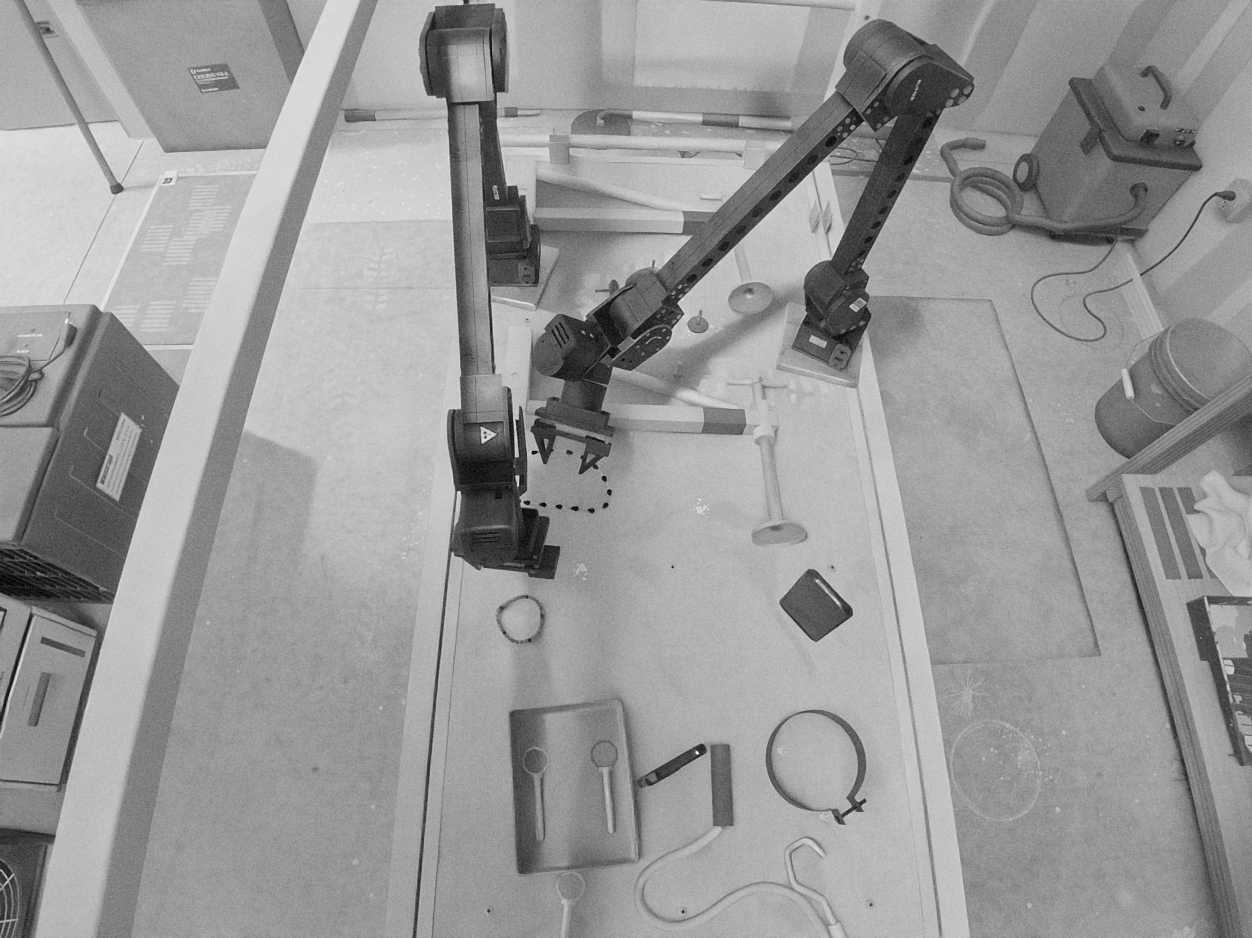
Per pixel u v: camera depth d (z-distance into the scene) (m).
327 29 0.455
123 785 0.243
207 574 1.770
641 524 1.047
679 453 1.103
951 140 2.626
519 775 0.883
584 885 0.824
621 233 1.311
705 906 0.822
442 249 2.287
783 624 0.984
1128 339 2.207
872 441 1.120
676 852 0.840
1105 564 1.844
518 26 2.307
